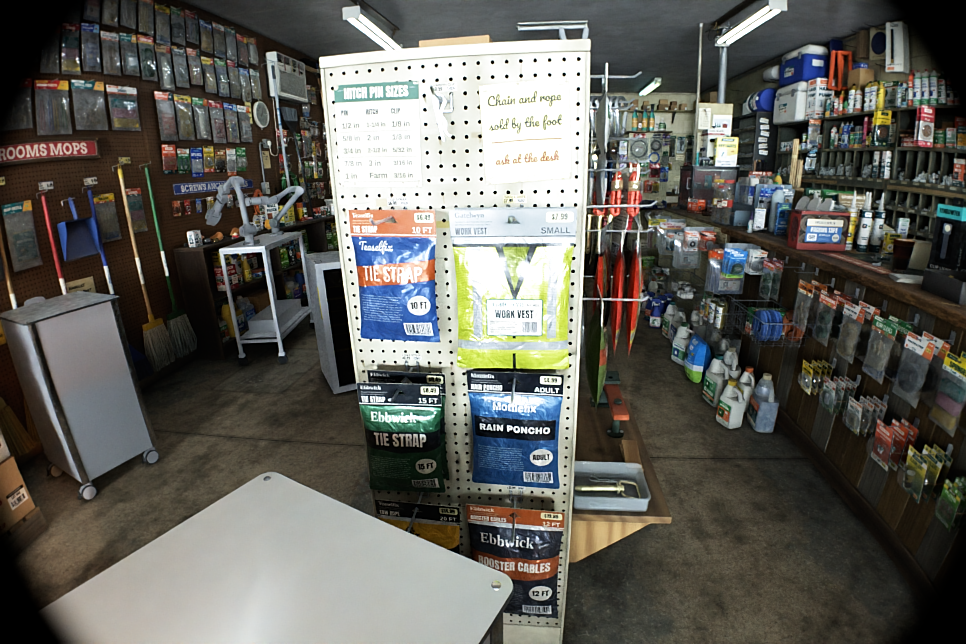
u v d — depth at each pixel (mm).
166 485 2033
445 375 1006
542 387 936
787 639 1240
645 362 3299
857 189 3826
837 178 4081
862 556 1502
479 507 1044
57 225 2280
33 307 1848
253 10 3567
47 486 1963
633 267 1131
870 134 3666
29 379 1797
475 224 798
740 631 1291
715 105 4570
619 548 1660
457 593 502
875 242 2116
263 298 4086
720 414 2459
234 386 3076
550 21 4329
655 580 1510
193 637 435
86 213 2523
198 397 2919
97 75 2472
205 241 3387
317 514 628
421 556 555
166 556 542
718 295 3024
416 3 3750
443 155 855
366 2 3651
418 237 855
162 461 2219
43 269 2251
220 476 2113
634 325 1178
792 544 1606
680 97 8344
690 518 1788
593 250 1515
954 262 1465
